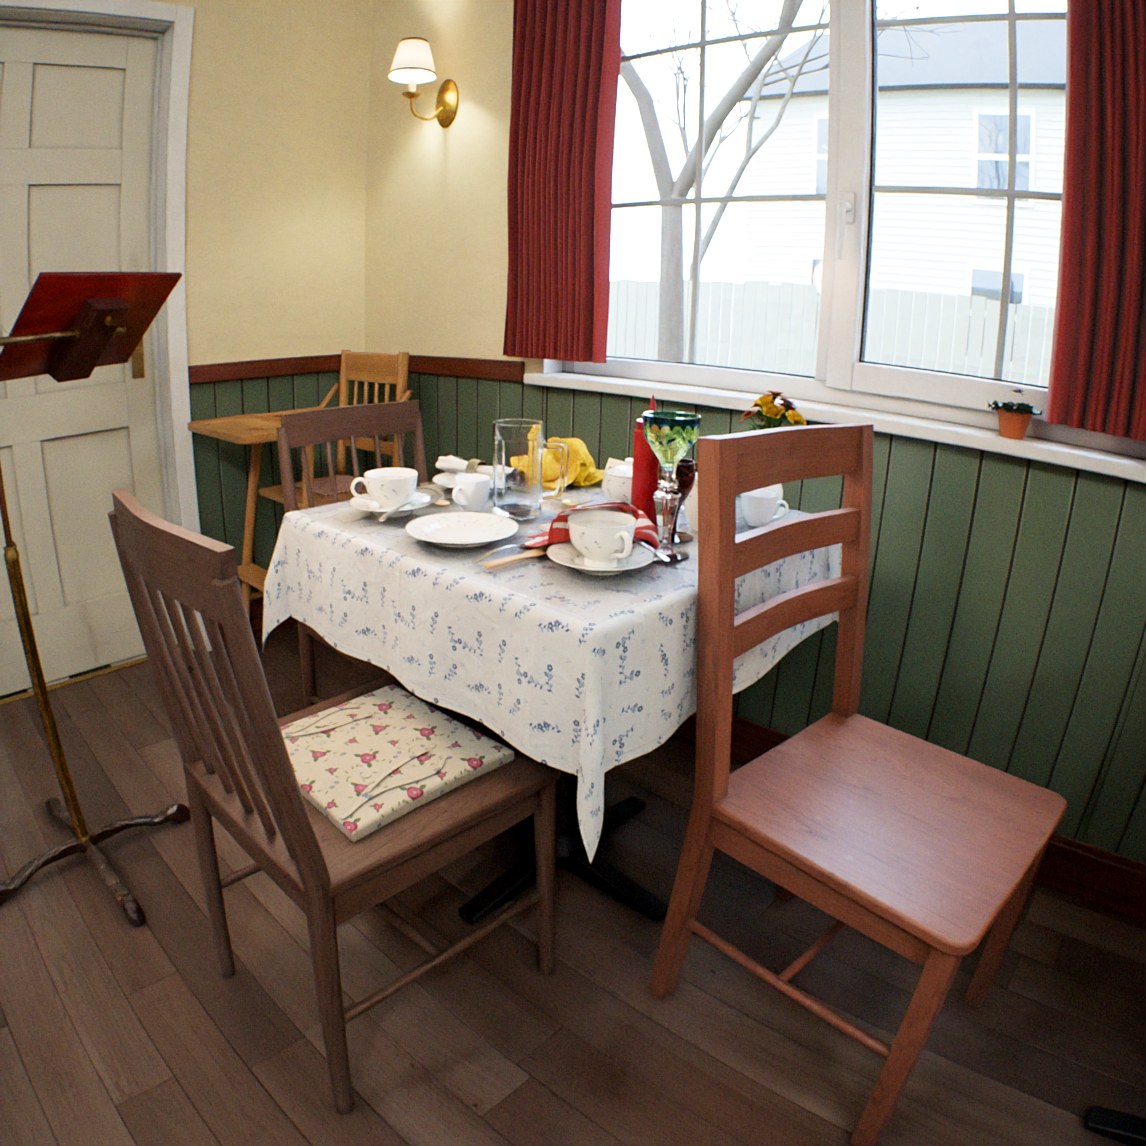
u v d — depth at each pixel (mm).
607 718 889
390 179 2368
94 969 1121
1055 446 1252
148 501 2274
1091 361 1129
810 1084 1008
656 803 1765
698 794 1040
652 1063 1064
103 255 1963
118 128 1867
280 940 1273
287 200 2262
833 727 1226
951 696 1514
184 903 1328
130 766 1757
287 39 2065
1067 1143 824
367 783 1004
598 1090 1013
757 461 988
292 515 1277
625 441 1964
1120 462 1150
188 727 990
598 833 863
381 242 2466
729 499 935
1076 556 1281
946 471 1429
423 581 1033
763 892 1463
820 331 1617
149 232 2041
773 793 1047
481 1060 1061
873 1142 870
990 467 1366
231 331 2250
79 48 1676
